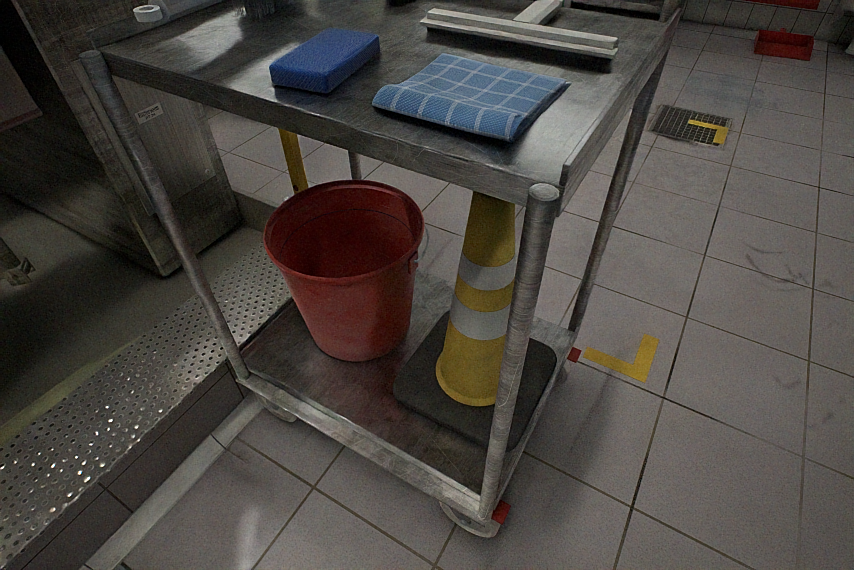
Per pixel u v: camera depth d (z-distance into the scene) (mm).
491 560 962
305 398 1002
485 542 985
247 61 575
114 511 945
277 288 1209
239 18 682
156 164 1283
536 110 470
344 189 1040
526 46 595
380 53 590
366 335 978
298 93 514
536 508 1030
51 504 849
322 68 505
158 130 1255
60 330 1328
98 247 1567
